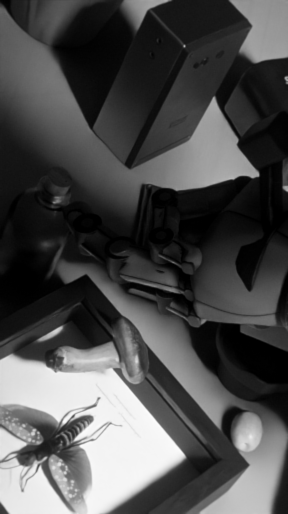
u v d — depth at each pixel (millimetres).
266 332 686
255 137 599
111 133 886
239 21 839
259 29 1036
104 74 941
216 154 931
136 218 866
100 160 887
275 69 922
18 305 789
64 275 815
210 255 636
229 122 956
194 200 664
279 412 809
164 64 823
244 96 930
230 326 795
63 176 726
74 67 934
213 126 948
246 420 773
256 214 640
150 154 895
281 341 683
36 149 872
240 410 799
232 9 844
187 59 810
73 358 724
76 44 941
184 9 827
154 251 646
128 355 724
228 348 788
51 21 913
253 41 1024
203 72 846
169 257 642
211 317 650
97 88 929
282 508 766
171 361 804
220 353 785
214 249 636
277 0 1068
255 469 776
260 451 786
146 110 852
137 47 834
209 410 791
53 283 808
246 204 646
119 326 731
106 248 669
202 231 678
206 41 816
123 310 815
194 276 639
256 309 633
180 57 811
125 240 672
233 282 633
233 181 670
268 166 610
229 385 801
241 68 999
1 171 849
